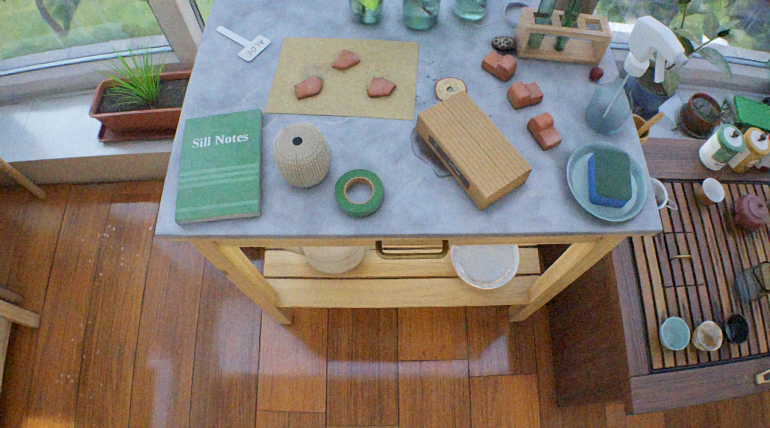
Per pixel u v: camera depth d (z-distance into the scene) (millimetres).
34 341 1294
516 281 1161
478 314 1348
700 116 1336
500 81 739
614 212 641
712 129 1386
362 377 1277
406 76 741
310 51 765
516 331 1326
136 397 1239
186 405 1236
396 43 771
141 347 1301
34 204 1499
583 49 760
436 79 740
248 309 1354
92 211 1486
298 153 599
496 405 1241
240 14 810
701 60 1394
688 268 900
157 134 1391
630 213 632
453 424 1222
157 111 1275
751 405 1201
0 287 1249
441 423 1224
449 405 1244
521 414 1229
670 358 824
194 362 1287
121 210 1487
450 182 664
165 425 1210
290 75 744
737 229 935
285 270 1175
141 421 1211
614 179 624
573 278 932
